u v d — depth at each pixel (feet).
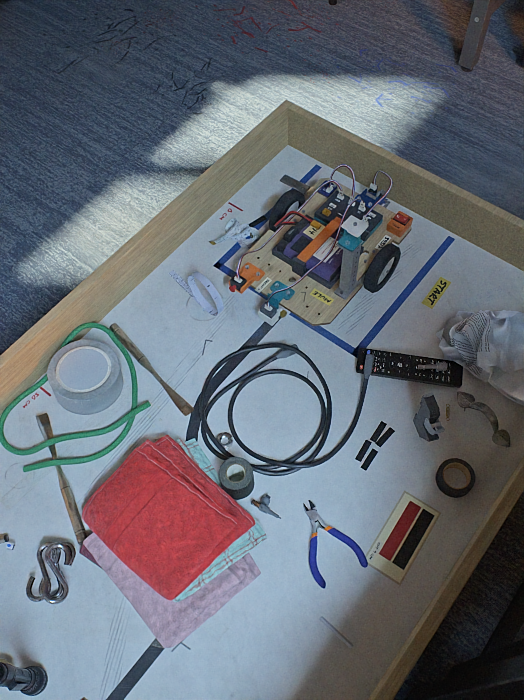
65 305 3.518
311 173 4.362
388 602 3.020
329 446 3.408
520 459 3.341
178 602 2.945
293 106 4.237
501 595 4.624
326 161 4.368
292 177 4.351
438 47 7.621
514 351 3.560
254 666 2.904
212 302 3.875
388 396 3.539
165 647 2.875
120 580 3.016
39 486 3.346
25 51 7.816
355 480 3.314
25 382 3.575
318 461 3.334
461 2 8.042
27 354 3.458
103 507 3.100
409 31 7.783
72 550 3.128
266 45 7.726
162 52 7.720
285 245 3.735
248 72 7.493
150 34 7.899
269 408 3.525
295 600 3.037
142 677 2.894
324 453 3.390
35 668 2.859
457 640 4.488
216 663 2.914
